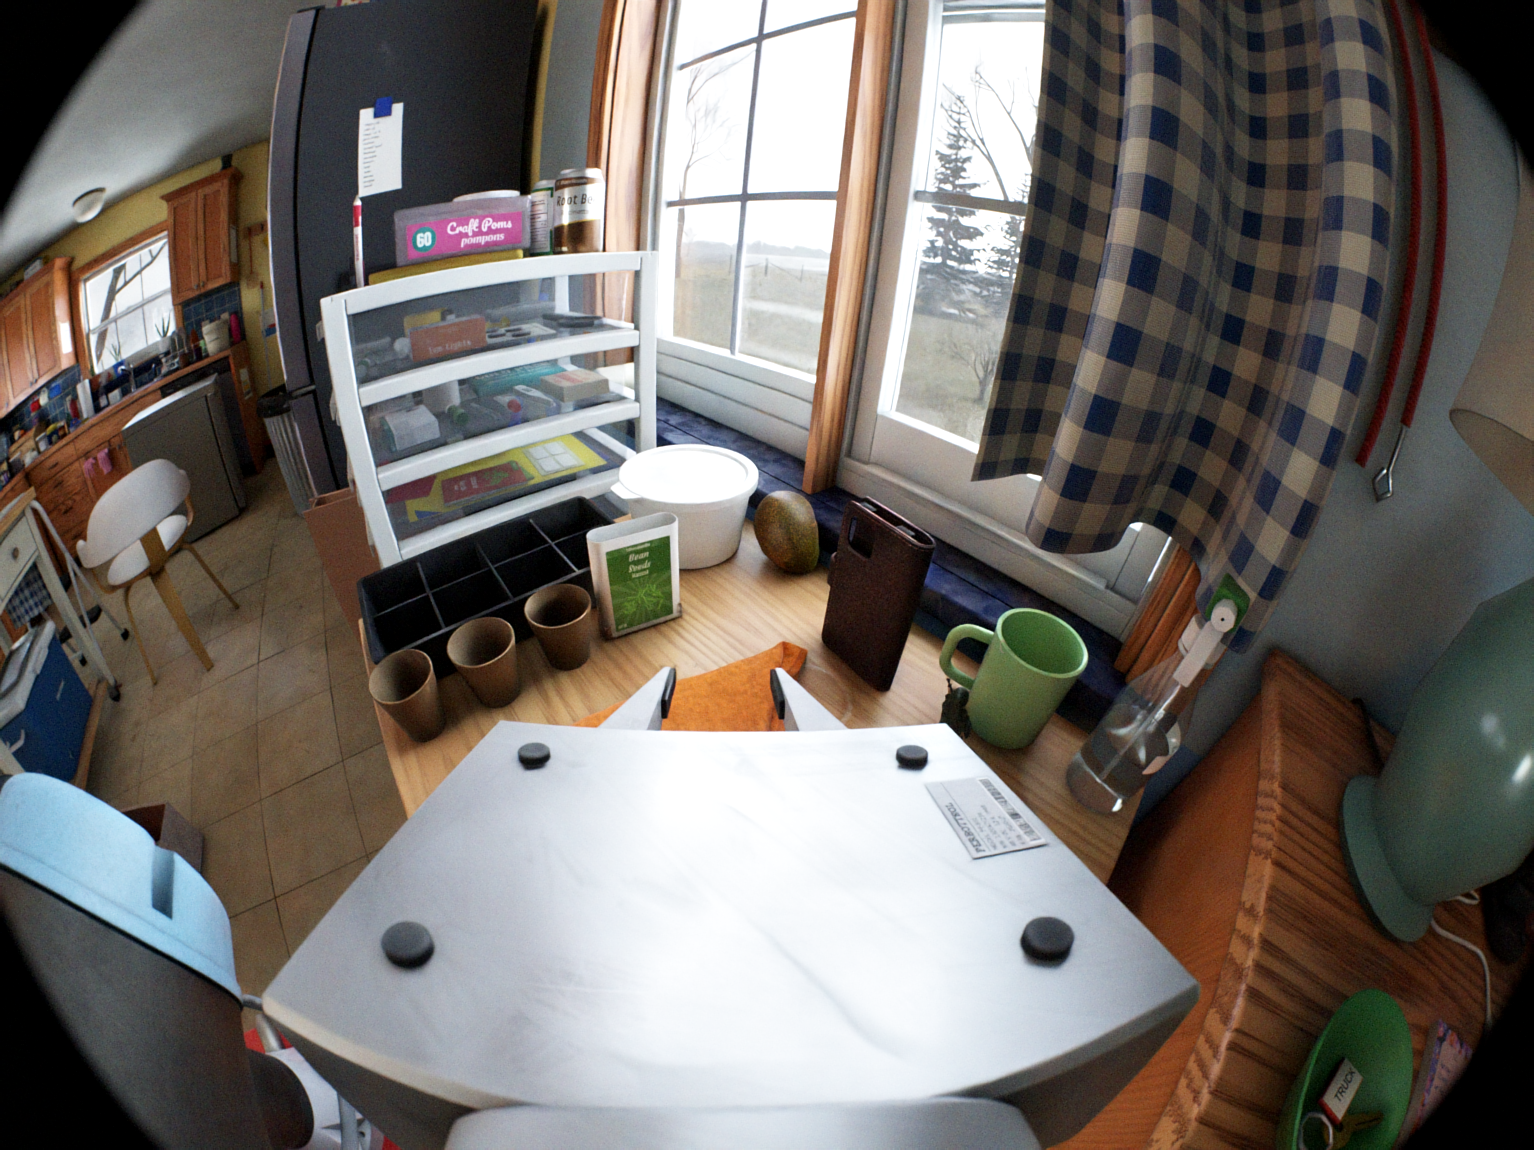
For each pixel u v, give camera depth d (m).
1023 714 0.364
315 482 0.897
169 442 1.223
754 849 0.061
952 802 0.071
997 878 0.052
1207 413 0.289
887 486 0.618
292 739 0.917
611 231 0.785
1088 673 0.412
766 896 0.051
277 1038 0.136
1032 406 0.366
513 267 0.432
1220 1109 0.051
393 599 0.443
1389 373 0.142
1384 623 0.197
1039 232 0.271
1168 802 0.371
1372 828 0.113
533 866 0.052
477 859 0.050
